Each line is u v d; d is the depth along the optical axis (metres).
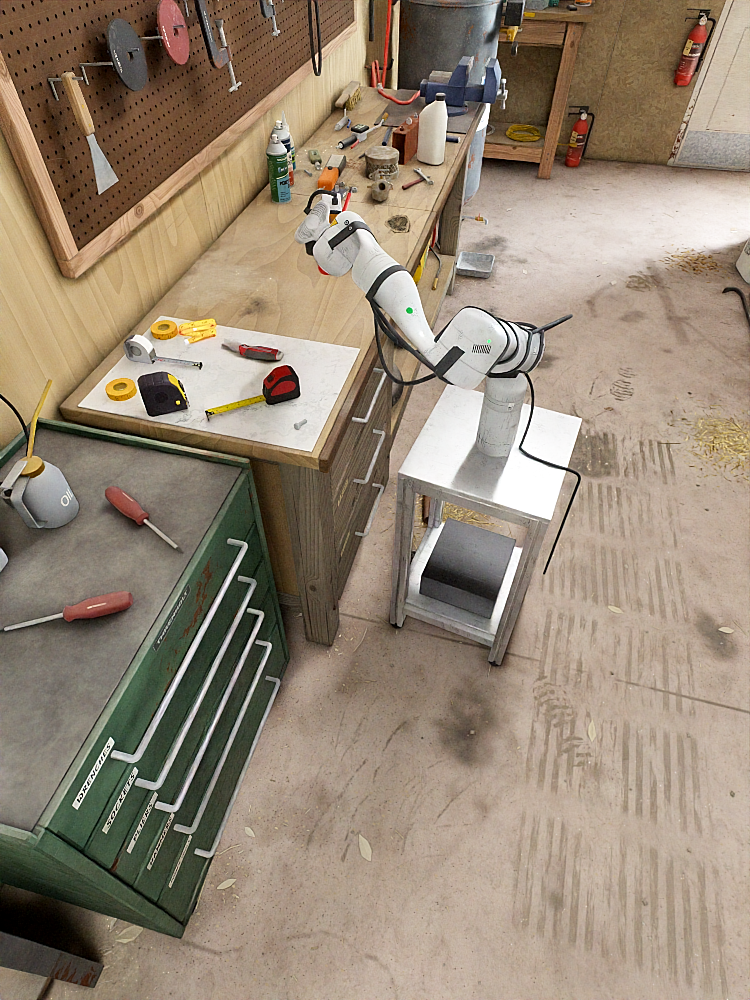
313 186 2.141
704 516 2.333
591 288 3.450
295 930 1.463
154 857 1.113
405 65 3.154
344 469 1.633
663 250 3.747
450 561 1.868
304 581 1.699
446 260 3.186
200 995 1.388
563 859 1.566
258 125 2.029
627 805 1.651
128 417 1.320
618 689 1.867
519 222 3.996
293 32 2.101
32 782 0.794
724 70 4.171
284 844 1.579
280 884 1.523
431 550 2.021
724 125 4.375
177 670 1.055
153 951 1.438
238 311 1.606
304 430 1.296
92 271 1.383
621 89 4.370
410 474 1.450
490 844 1.585
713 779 1.701
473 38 2.987
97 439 1.222
